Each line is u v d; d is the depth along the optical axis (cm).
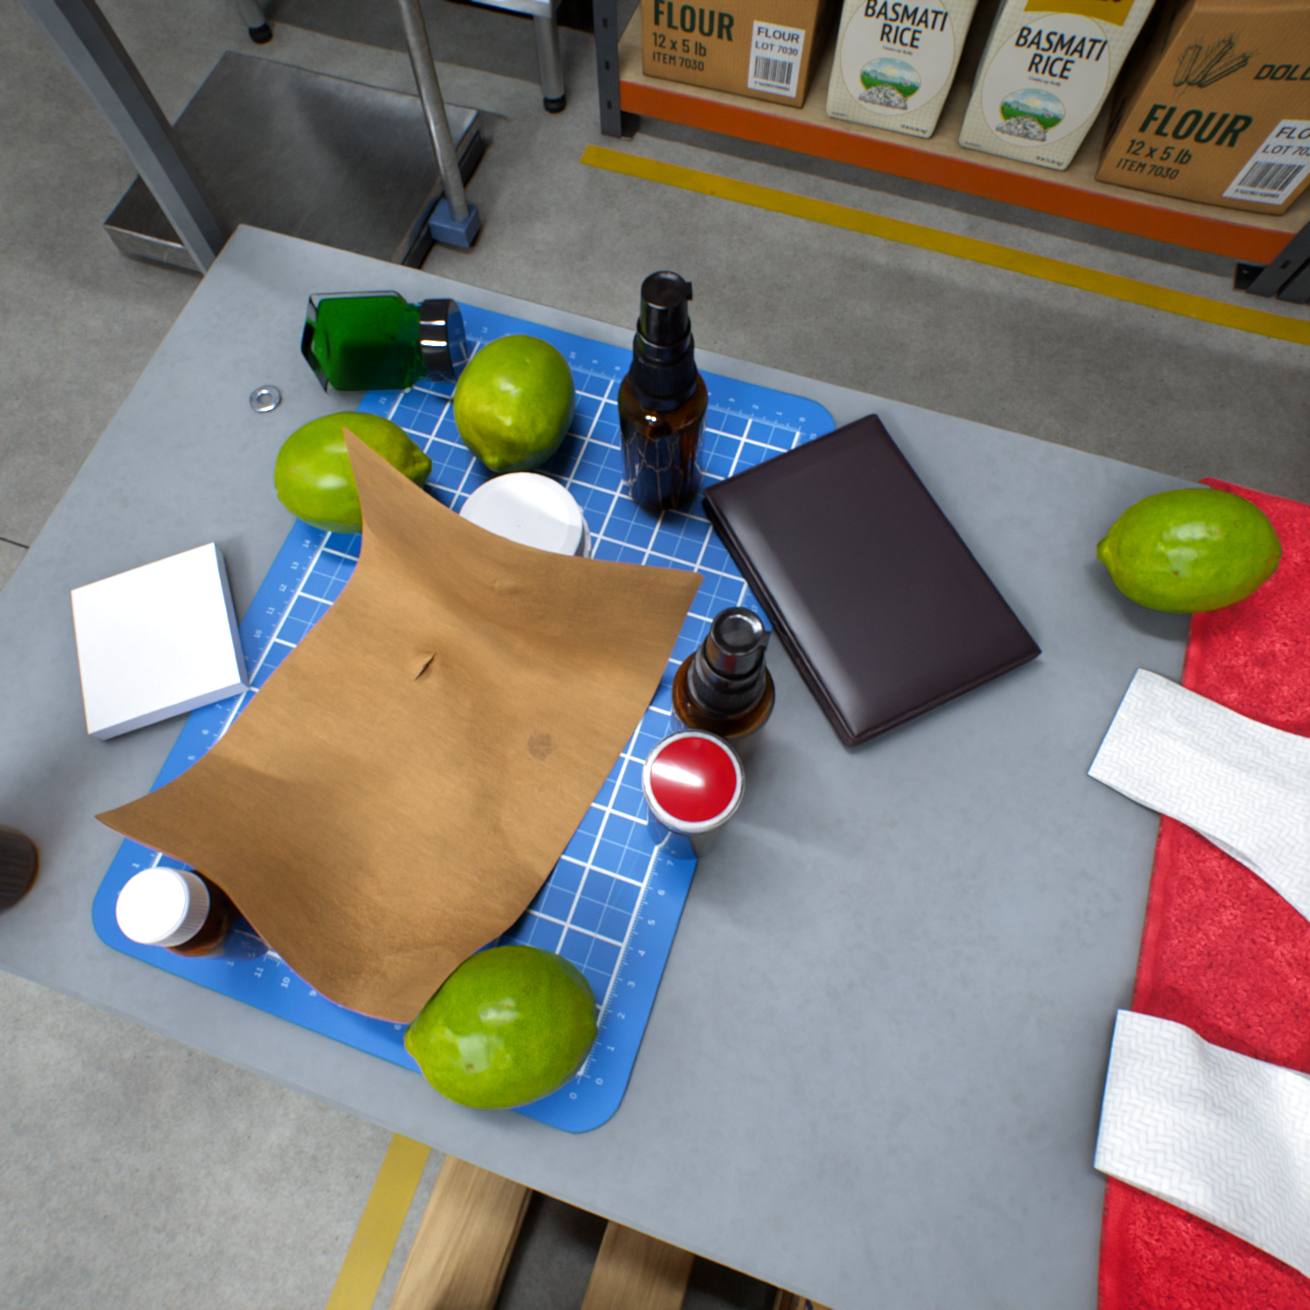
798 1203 34.7
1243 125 134.4
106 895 38.8
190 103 163.5
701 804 31.3
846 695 40.0
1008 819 39.7
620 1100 35.8
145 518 45.6
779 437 46.5
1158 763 39.8
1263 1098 34.6
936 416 47.1
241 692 41.9
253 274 51.1
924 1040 36.7
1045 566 44.0
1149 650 42.4
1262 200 143.0
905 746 40.9
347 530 42.2
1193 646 42.0
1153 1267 33.6
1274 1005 36.6
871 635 41.0
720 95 156.5
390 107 162.3
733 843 39.5
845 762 40.7
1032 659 41.8
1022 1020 36.9
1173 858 38.7
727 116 157.9
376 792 39.0
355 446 34.8
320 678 41.0
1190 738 40.1
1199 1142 32.8
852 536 42.7
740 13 142.6
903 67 141.7
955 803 40.0
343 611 42.6
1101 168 145.9
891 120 150.7
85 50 41.8
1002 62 136.3
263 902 34.3
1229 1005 36.6
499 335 49.0
